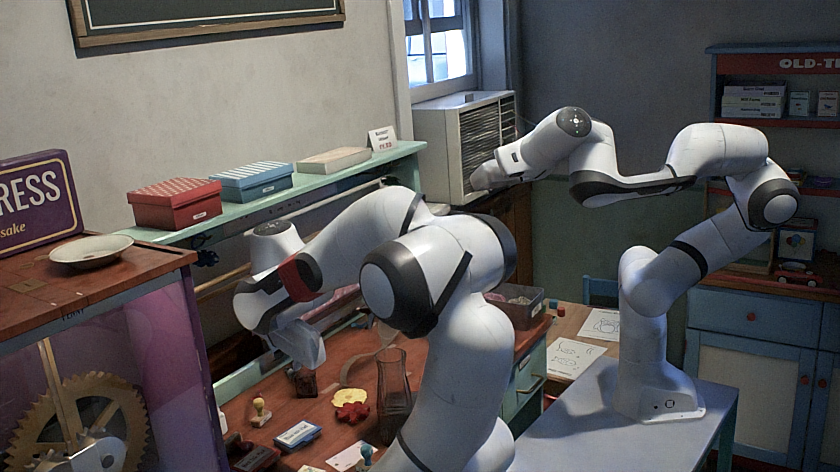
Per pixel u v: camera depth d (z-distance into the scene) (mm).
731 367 2477
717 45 2482
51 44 1332
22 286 1006
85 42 1374
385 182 2072
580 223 3145
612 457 1505
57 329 932
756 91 2388
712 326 2467
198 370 1155
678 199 2857
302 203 1836
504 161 1415
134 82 1495
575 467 1484
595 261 3159
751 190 1399
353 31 2088
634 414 1630
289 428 1530
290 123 1910
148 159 1547
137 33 1470
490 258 852
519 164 1417
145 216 1409
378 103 2231
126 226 1519
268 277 1051
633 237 3020
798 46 2242
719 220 1499
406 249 804
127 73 1479
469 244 839
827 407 2319
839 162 2444
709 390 1721
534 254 3332
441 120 2481
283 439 1490
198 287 1482
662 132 2813
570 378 2385
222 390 1672
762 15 2474
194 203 1402
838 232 2513
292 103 1908
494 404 858
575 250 3200
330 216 2095
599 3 2801
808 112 2357
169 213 1364
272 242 1181
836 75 2368
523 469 1494
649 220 2955
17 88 1287
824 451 2367
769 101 2372
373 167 1878
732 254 1497
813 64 2250
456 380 828
